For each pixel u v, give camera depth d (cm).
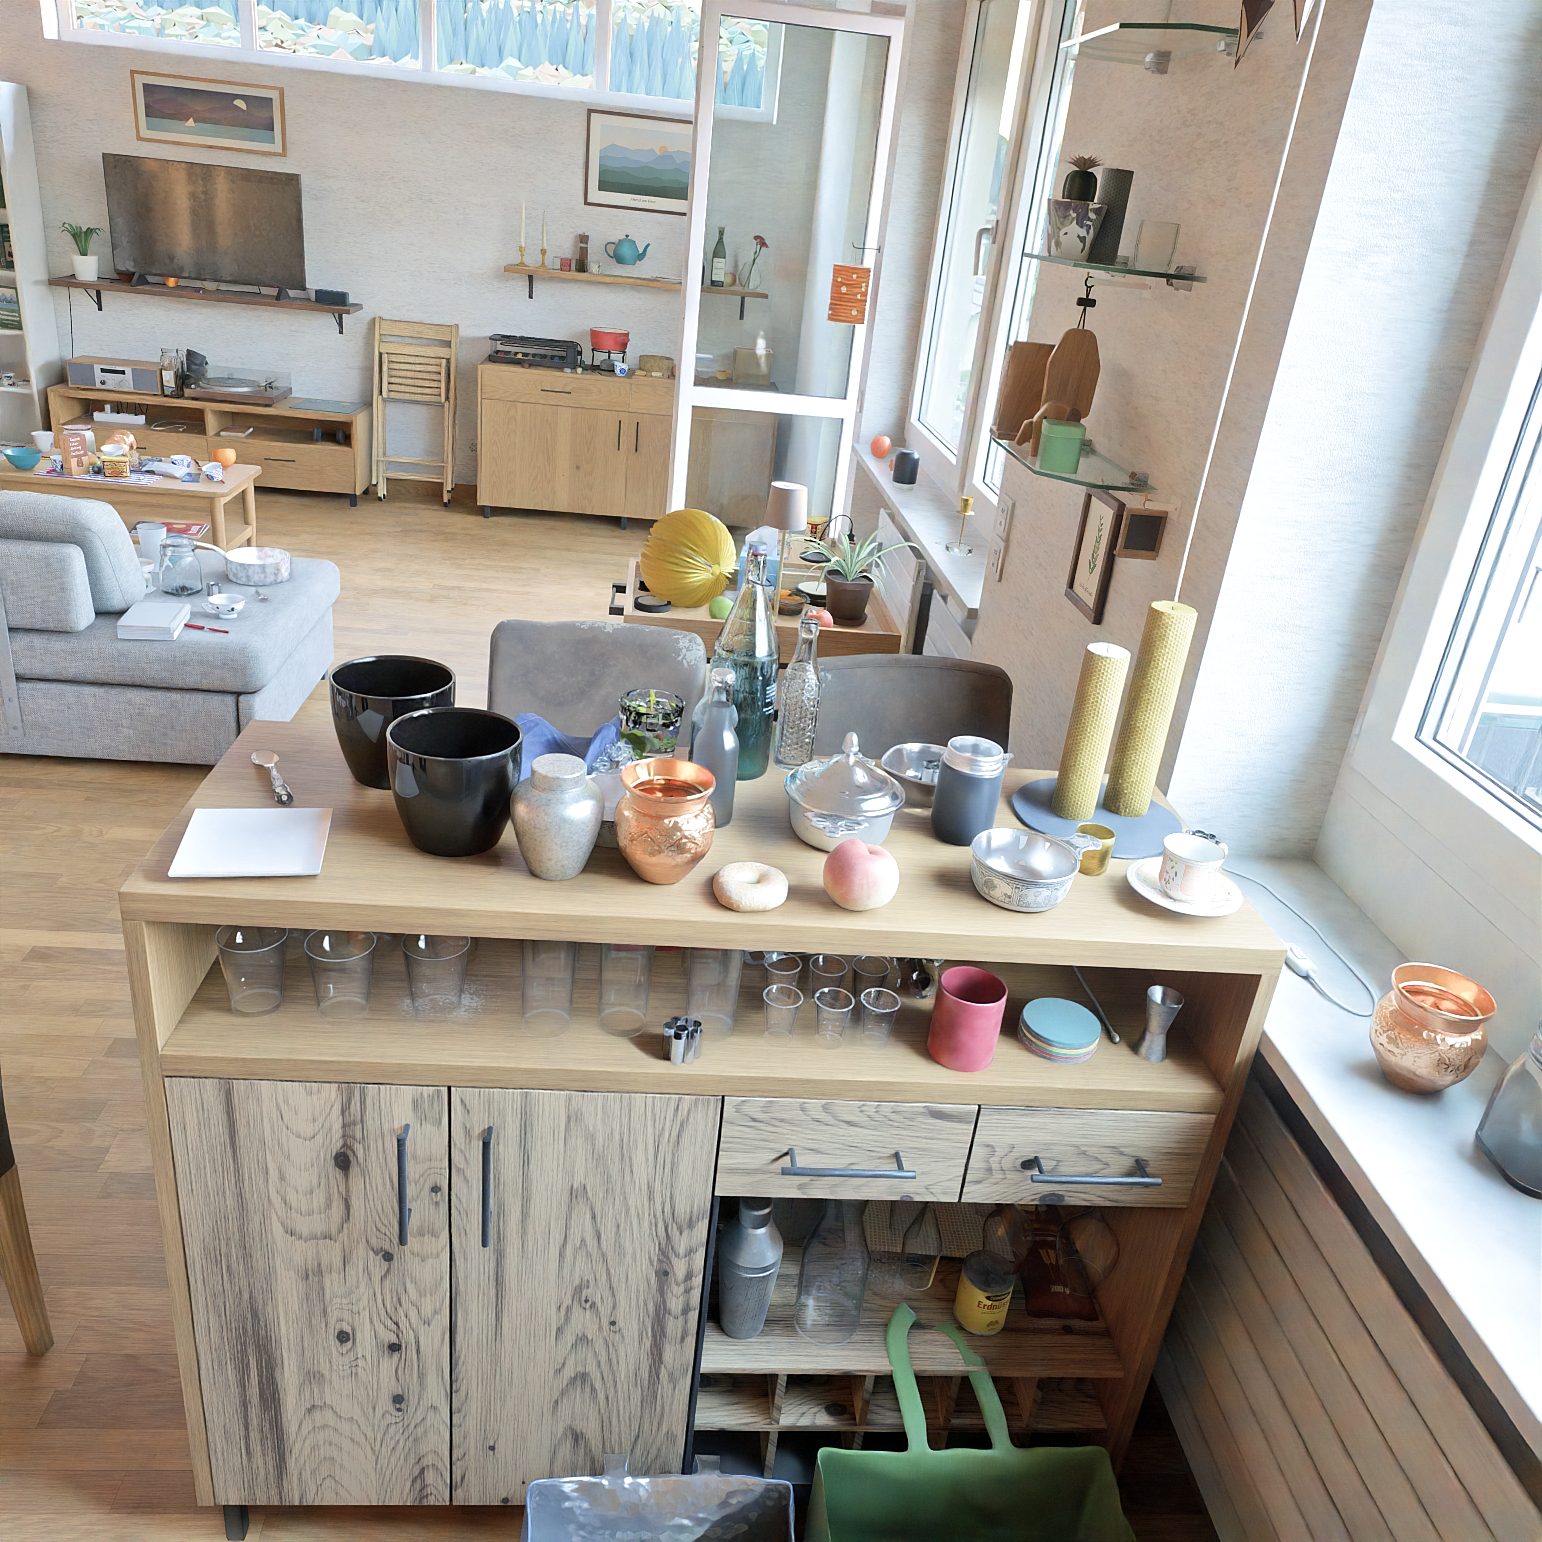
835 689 230.4
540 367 671.7
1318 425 162.9
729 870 140.8
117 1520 176.6
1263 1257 166.5
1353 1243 146.7
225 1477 166.6
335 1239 150.6
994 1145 151.6
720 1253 168.0
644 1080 143.9
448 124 649.5
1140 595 199.1
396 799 140.0
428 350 685.8
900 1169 148.1
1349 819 181.3
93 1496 179.3
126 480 526.1
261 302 651.4
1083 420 230.7
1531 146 150.4
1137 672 162.3
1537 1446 101.0
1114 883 152.7
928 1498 163.2
